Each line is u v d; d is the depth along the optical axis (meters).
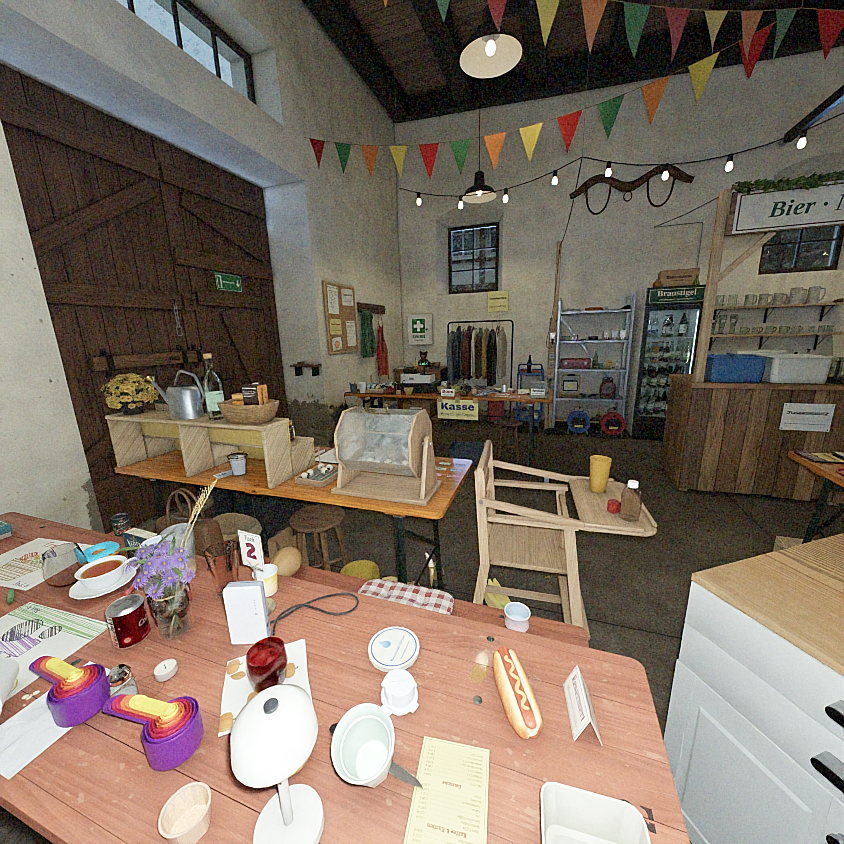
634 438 4.763
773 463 2.952
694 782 1.011
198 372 3.234
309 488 1.605
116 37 2.058
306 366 3.978
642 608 1.903
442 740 0.600
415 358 5.890
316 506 2.145
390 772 0.555
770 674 0.810
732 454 3.029
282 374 4.247
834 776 0.689
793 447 2.885
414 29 4.028
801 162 4.176
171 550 0.764
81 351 2.422
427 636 0.808
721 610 0.900
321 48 3.772
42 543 1.227
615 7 3.825
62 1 1.834
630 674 0.706
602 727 0.614
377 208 5.089
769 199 2.604
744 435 2.978
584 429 4.935
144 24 2.188
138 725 0.640
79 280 2.393
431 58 4.463
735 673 0.881
